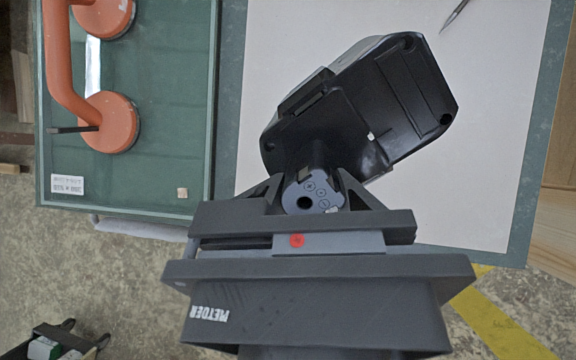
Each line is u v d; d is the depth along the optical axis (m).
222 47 0.438
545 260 0.616
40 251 1.544
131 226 0.563
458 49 0.391
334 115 0.142
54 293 1.557
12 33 1.442
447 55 0.393
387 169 0.162
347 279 0.078
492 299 1.235
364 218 0.088
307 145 0.148
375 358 0.075
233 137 0.449
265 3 0.421
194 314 0.080
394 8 0.397
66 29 0.353
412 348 0.066
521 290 1.216
